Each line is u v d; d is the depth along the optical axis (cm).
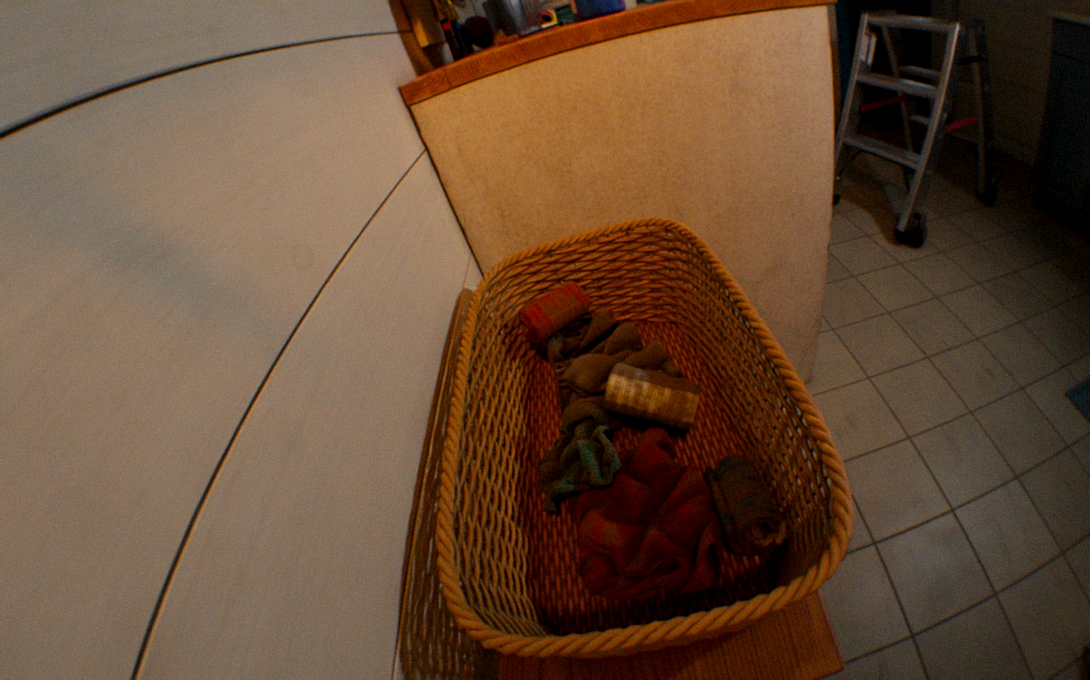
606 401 47.8
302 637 20.0
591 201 70.8
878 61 283.4
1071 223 98.1
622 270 66.6
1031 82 114.7
